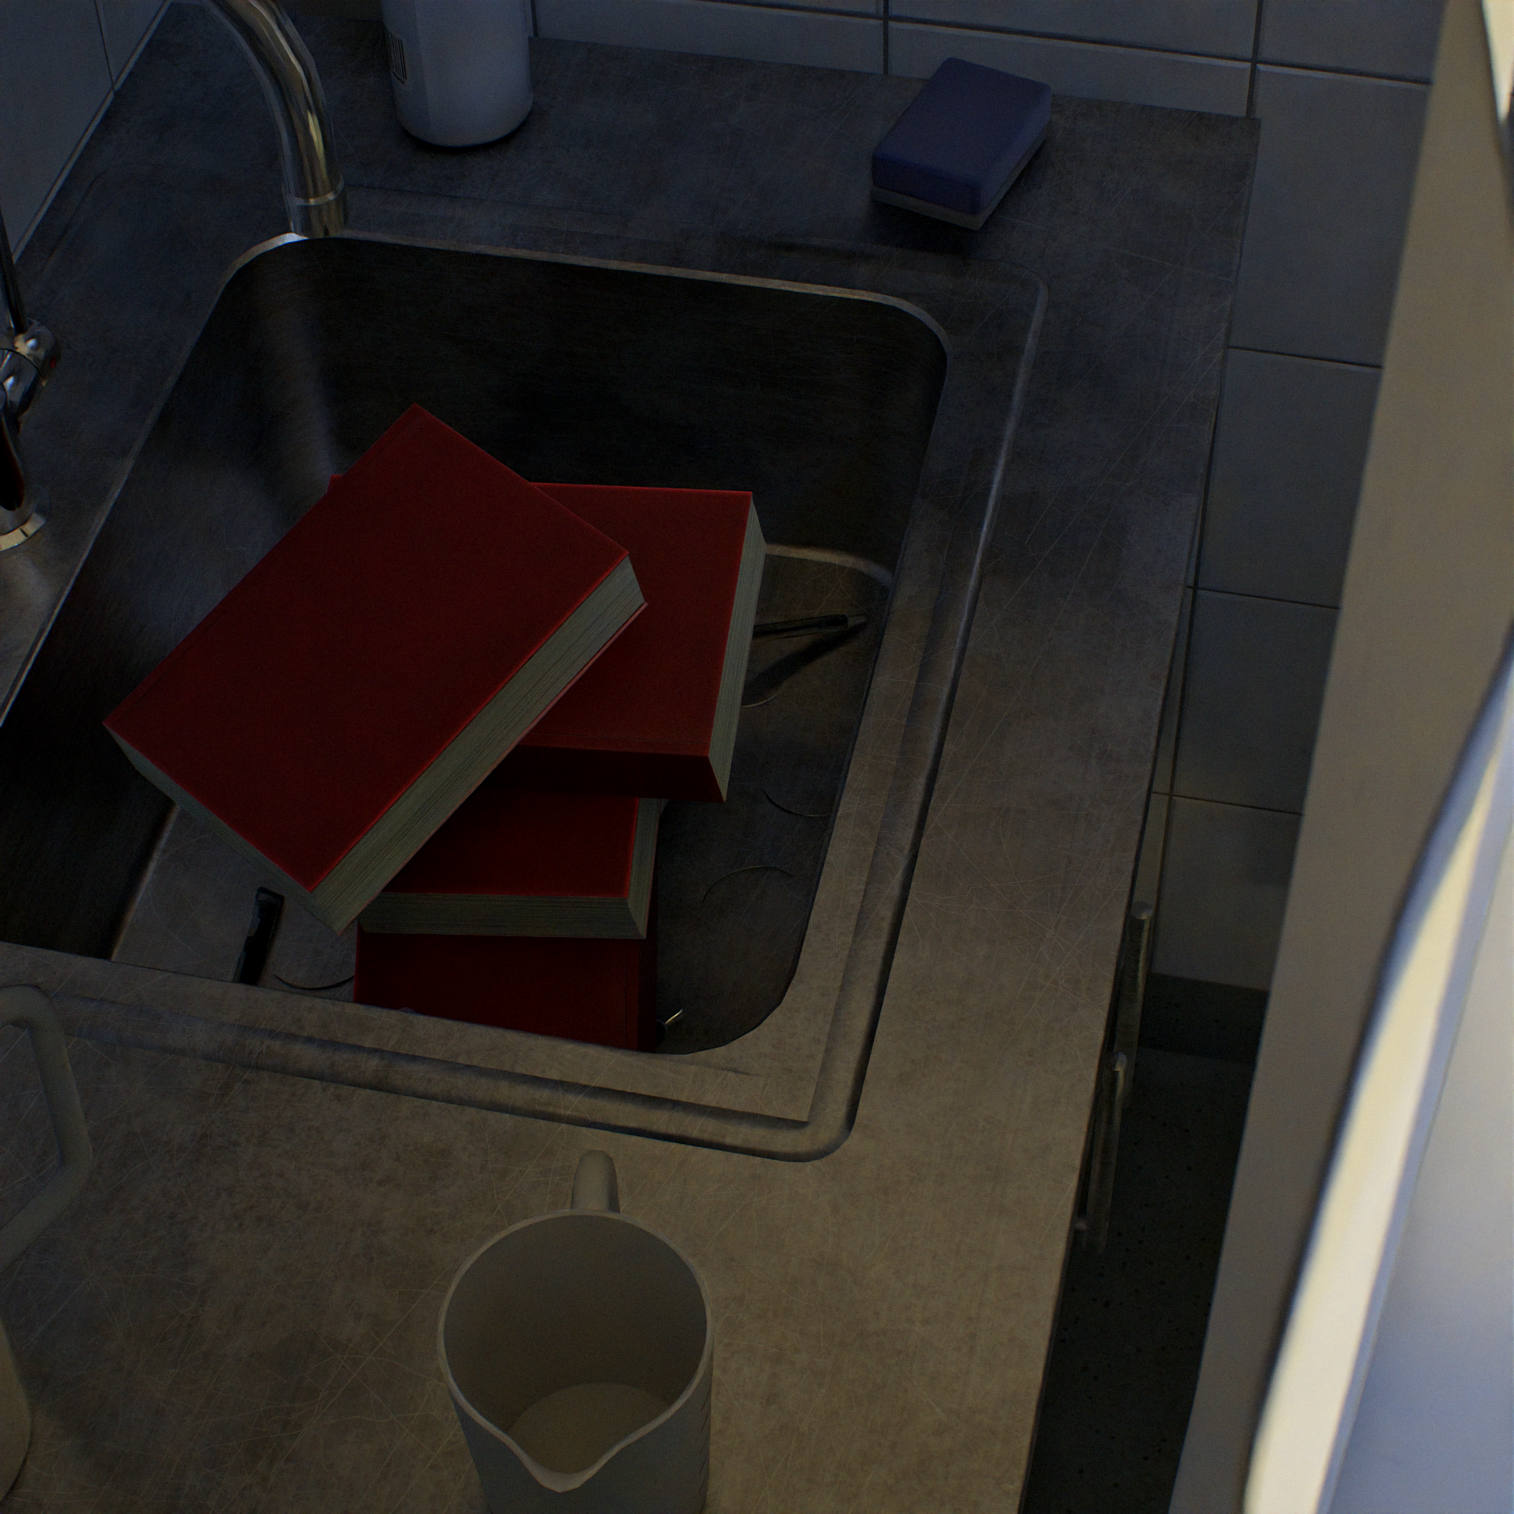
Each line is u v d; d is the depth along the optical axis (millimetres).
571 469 1585
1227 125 1547
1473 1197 794
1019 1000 1184
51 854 1358
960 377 1420
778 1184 1132
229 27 1111
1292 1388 302
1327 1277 305
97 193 1530
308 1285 1108
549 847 1303
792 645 1545
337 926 1244
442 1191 1133
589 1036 1310
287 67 1122
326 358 1561
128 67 1606
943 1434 1061
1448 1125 775
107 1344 1093
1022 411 1407
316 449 1596
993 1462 1053
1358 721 425
